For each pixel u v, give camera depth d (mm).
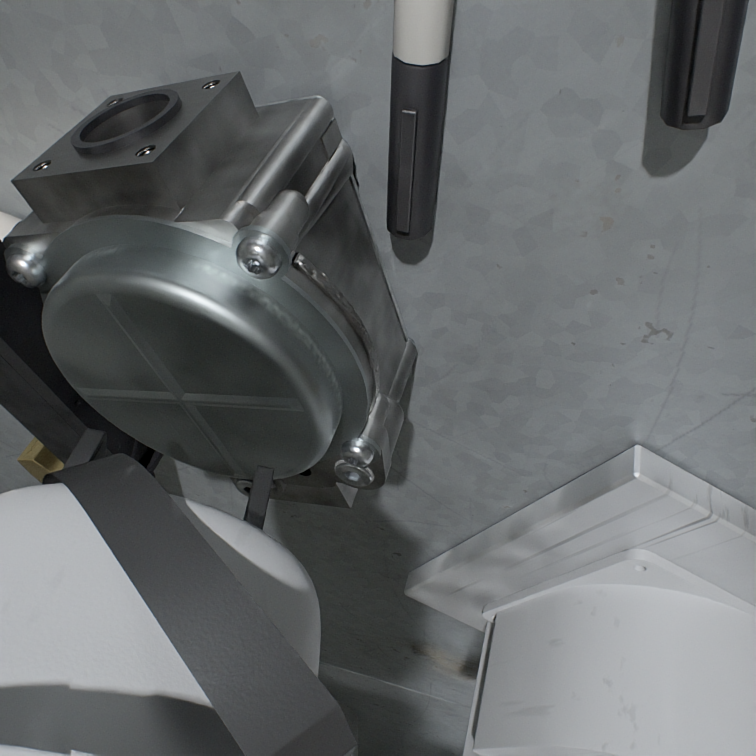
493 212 184
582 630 284
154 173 135
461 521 330
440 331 228
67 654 86
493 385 242
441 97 154
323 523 381
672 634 266
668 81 136
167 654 91
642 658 262
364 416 170
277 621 108
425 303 220
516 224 185
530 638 311
